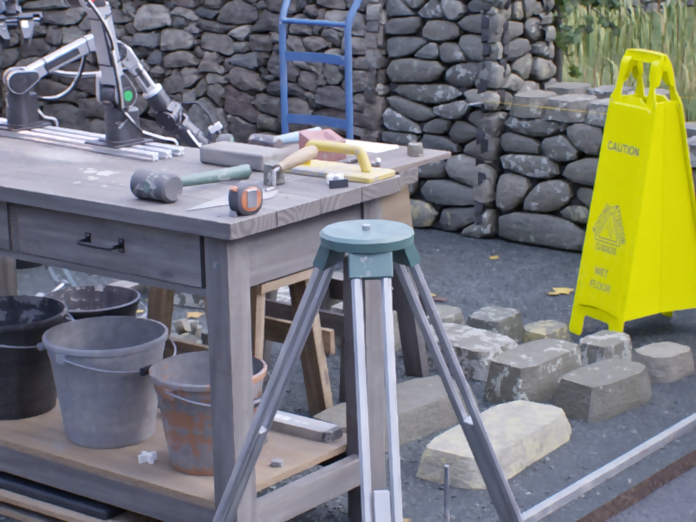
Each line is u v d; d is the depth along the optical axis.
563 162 7.240
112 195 4.175
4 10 4.262
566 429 5.080
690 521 4.610
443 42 7.487
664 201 5.900
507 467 4.790
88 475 4.391
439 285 6.744
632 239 5.847
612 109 5.955
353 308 2.925
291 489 4.250
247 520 4.112
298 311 3.055
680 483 4.865
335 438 4.520
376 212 4.343
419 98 7.579
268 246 4.054
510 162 7.321
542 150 7.274
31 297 4.895
